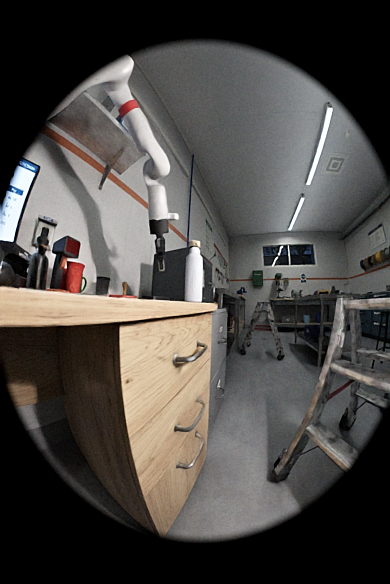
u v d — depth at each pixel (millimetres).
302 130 1099
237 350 2207
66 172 416
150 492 144
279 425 636
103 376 170
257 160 1837
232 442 576
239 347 2366
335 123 729
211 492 311
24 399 174
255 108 1043
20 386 175
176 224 1528
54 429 306
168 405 242
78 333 230
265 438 565
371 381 177
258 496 262
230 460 465
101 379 173
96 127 391
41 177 294
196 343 383
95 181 598
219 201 3031
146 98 802
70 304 86
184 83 823
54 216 411
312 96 598
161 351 233
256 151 1676
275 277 3890
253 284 4252
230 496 286
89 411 206
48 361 313
